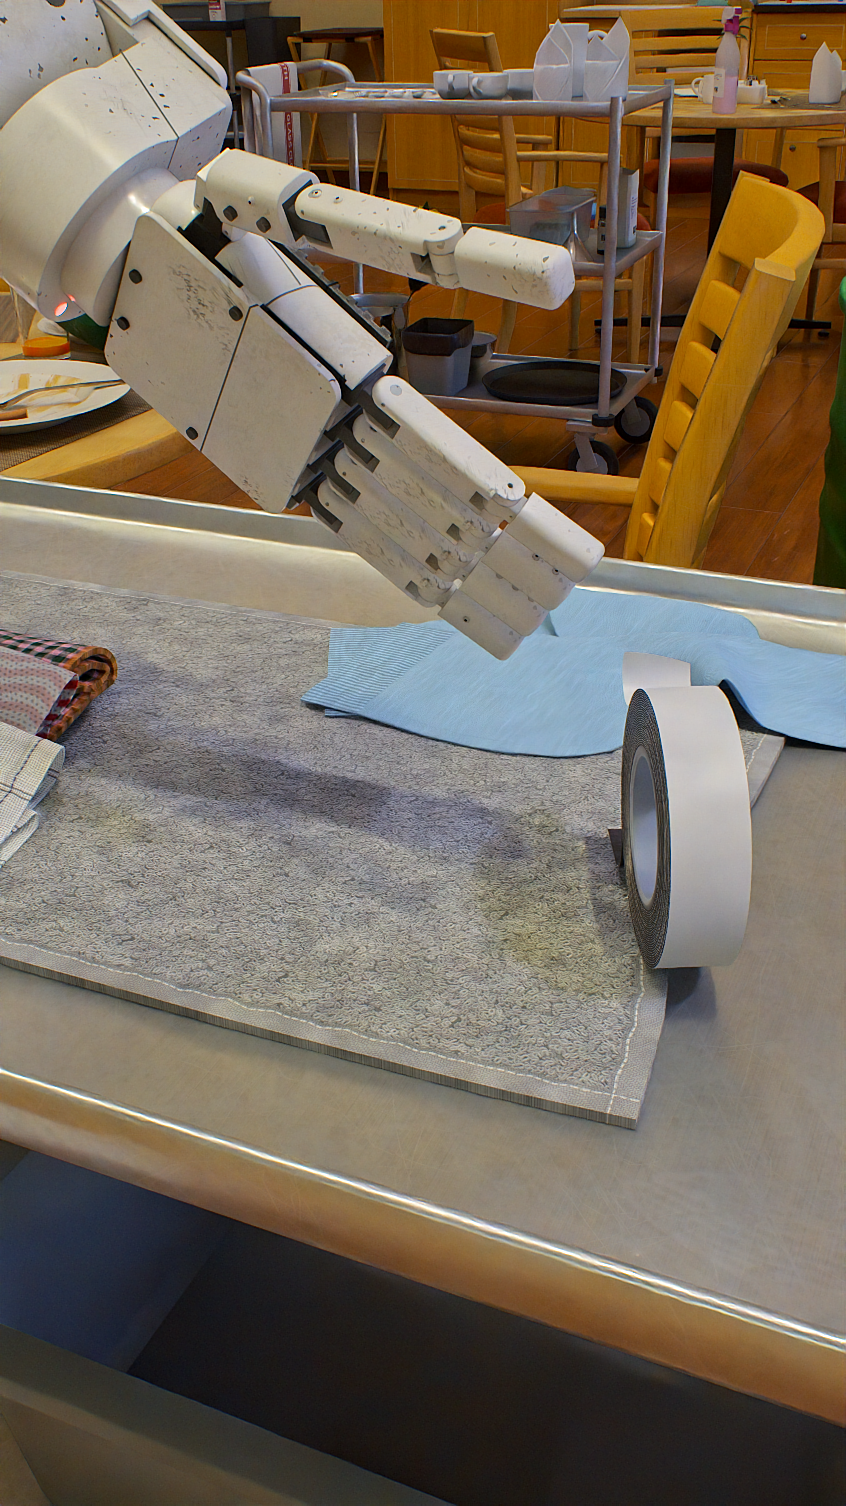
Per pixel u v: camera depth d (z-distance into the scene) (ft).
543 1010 1.477
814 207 3.733
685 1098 1.380
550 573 1.499
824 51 13.975
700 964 1.459
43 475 4.384
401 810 1.829
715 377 3.145
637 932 1.566
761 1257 1.210
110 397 4.852
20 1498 2.185
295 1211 1.252
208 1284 2.515
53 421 4.791
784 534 10.438
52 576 2.590
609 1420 2.266
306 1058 1.441
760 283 3.016
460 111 10.324
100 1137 1.319
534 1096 1.366
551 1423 2.263
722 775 1.371
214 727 2.038
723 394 3.158
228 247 1.412
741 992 1.518
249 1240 2.599
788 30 20.774
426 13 22.787
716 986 1.528
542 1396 2.306
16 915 1.642
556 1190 1.280
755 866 1.726
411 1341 2.403
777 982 1.532
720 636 2.236
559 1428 2.255
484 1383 2.329
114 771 1.932
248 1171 1.253
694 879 1.366
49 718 1.973
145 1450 1.734
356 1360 2.372
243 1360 2.377
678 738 1.391
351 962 1.554
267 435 1.523
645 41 16.728
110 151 1.420
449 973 1.534
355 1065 1.430
